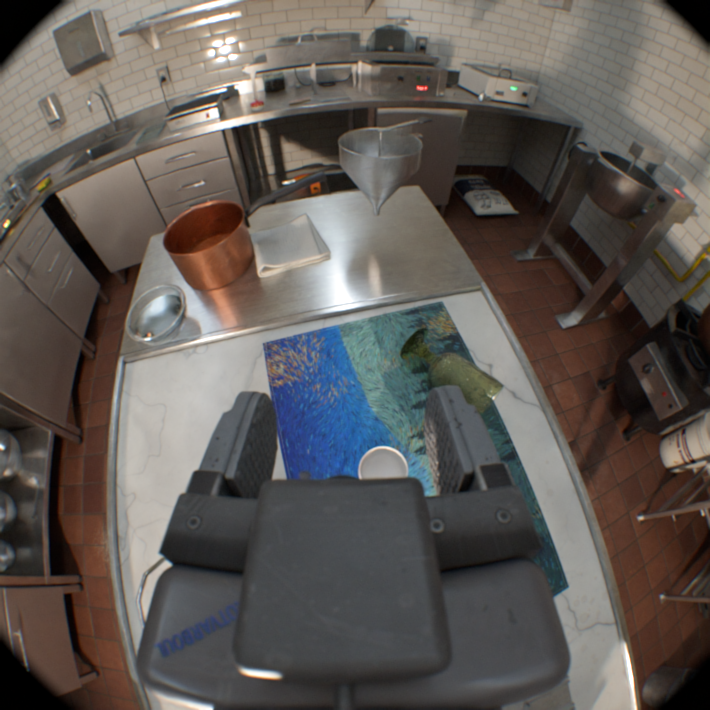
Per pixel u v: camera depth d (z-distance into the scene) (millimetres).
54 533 969
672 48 637
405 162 465
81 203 1203
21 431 996
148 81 1198
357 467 426
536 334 1631
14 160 1095
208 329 534
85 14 615
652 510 1081
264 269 595
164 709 209
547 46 1413
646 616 797
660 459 1217
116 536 346
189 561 57
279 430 452
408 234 672
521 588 50
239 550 60
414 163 481
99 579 904
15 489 844
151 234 1567
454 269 616
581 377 1489
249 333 544
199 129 1161
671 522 1029
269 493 52
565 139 1632
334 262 620
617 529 1061
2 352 782
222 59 1264
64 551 935
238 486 89
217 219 617
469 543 62
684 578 849
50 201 1502
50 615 587
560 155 1745
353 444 444
